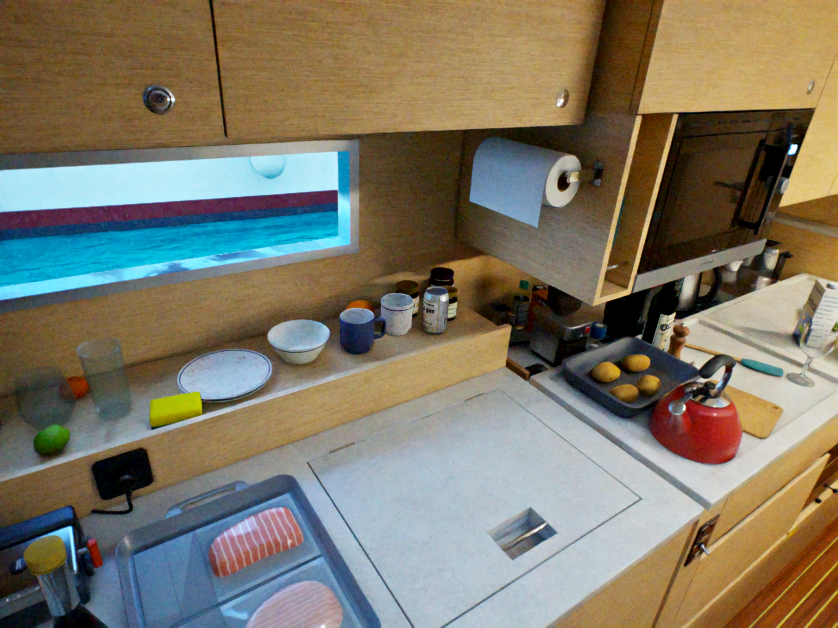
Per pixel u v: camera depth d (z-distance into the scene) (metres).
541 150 1.069
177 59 0.625
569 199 1.085
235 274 1.204
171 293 1.141
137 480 0.934
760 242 1.500
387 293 1.477
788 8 1.110
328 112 0.752
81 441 0.937
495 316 1.669
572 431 1.189
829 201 1.907
